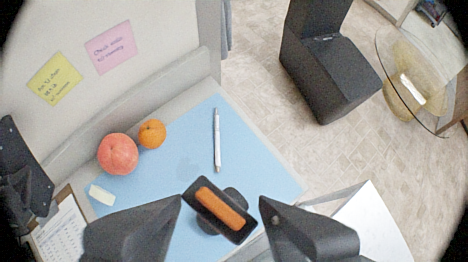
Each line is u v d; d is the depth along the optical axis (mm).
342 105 1070
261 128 1393
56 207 360
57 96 263
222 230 127
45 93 239
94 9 213
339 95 1047
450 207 1149
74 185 392
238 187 412
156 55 369
